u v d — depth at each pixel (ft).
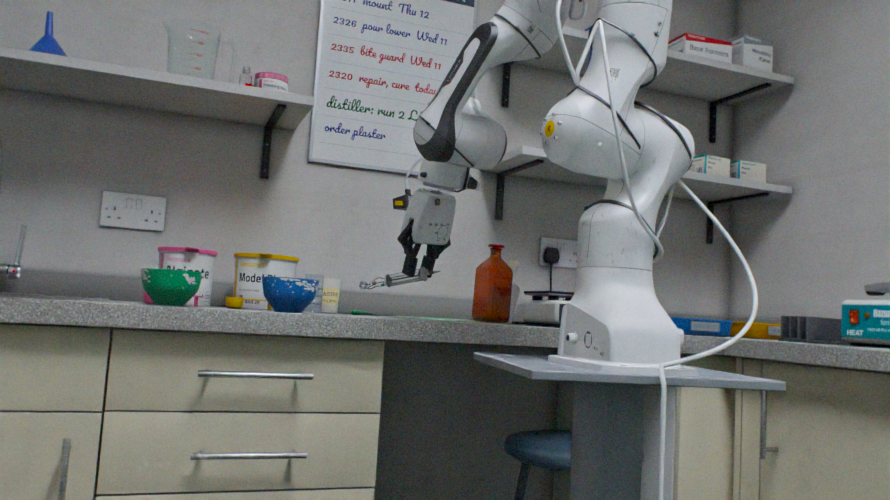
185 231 6.068
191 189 6.105
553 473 7.148
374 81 6.697
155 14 6.087
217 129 6.209
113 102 5.856
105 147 5.889
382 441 6.556
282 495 4.435
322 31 6.551
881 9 6.579
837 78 6.957
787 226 7.364
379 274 6.641
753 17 8.069
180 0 6.166
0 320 3.848
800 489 4.915
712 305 7.962
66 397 4.053
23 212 5.652
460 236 6.949
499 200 7.086
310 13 6.560
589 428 3.396
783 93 7.568
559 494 7.013
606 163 3.455
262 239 6.288
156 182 6.010
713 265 8.000
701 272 7.936
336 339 4.612
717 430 5.625
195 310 4.198
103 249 5.838
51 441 4.013
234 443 4.355
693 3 8.123
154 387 4.216
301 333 4.406
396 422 6.613
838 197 6.829
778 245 7.451
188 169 6.106
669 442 5.591
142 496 4.159
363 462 4.625
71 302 3.973
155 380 4.221
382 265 6.656
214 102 5.673
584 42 6.599
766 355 5.123
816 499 4.791
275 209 6.343
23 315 3.888
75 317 3.976
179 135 6.097
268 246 6.302
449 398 6.809
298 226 6.405
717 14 8.236
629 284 3.387
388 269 6.674
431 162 4.641
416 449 6.665
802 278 7.133
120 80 5.239
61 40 5.821
